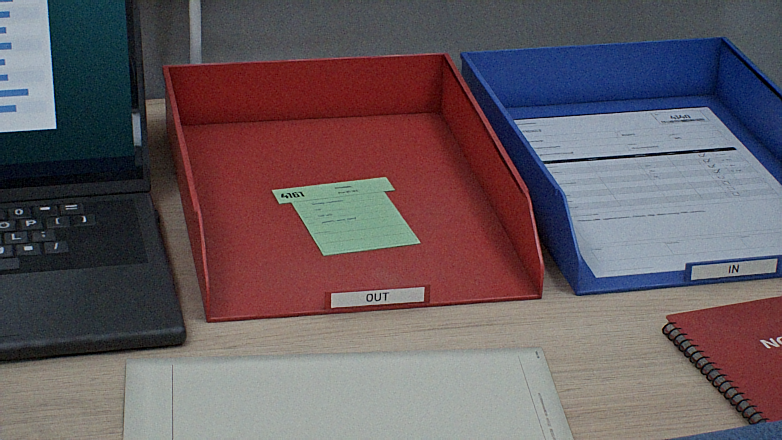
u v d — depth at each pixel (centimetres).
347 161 157.7
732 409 125.4
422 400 125.1
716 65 171.9
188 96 162.0
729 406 125.7
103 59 146.0
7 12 143.7
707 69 171.9
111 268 137.1
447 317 135.3
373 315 135.2
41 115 145.6
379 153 159.3
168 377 126.5
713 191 154.5
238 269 140.0
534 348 131.7
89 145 146.8
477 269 141.2
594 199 152.5
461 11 174.2
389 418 123.0
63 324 129.6
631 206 151.5
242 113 163.8
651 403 125.7
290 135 162.1
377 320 134.6
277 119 164.7
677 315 134.2
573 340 132.9
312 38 172.2
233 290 137.1
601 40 178.7
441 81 166.1
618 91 170.8
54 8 144.5
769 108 161.6
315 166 156.6
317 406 124.0
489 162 150.5
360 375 127.7
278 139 161.2
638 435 122.2
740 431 94.8
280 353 130.1
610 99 171.0
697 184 155.6
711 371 127.7
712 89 173.0
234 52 171.2
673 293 139.6
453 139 162.4
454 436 121.3
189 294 137.2
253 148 159.4
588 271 141.4
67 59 145.3
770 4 180.9
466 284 139.0
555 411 124.4
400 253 143.1
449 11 173.9
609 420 123.7
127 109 147.0
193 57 162.5
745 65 165.9
